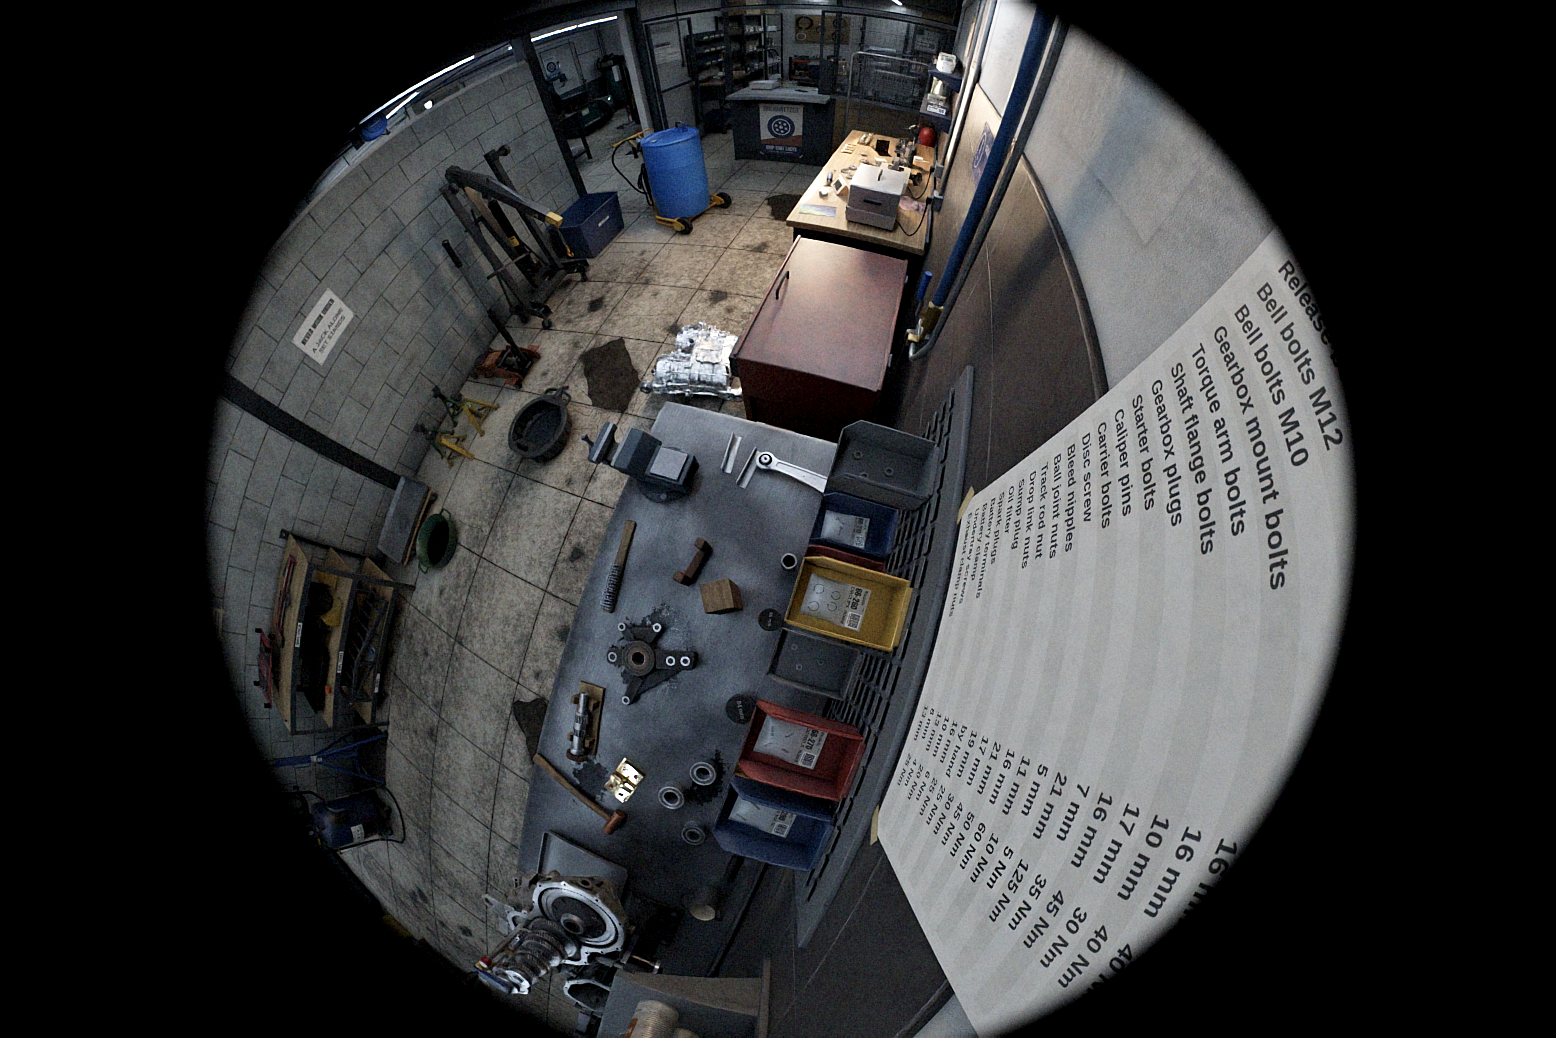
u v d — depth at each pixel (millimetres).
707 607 819
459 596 1869
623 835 791
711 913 664
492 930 1069
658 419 1171
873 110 2299
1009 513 320
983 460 420
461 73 1603
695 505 1084
